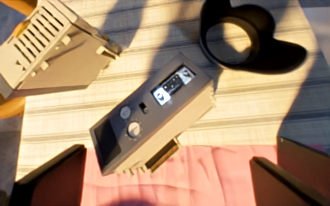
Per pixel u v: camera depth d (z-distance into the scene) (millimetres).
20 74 89
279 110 145
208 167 138
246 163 135
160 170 142
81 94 173
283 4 174
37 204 51
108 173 87
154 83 105
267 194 61
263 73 121
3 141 1034
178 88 100
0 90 89
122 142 90
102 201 141
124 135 92
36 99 179
